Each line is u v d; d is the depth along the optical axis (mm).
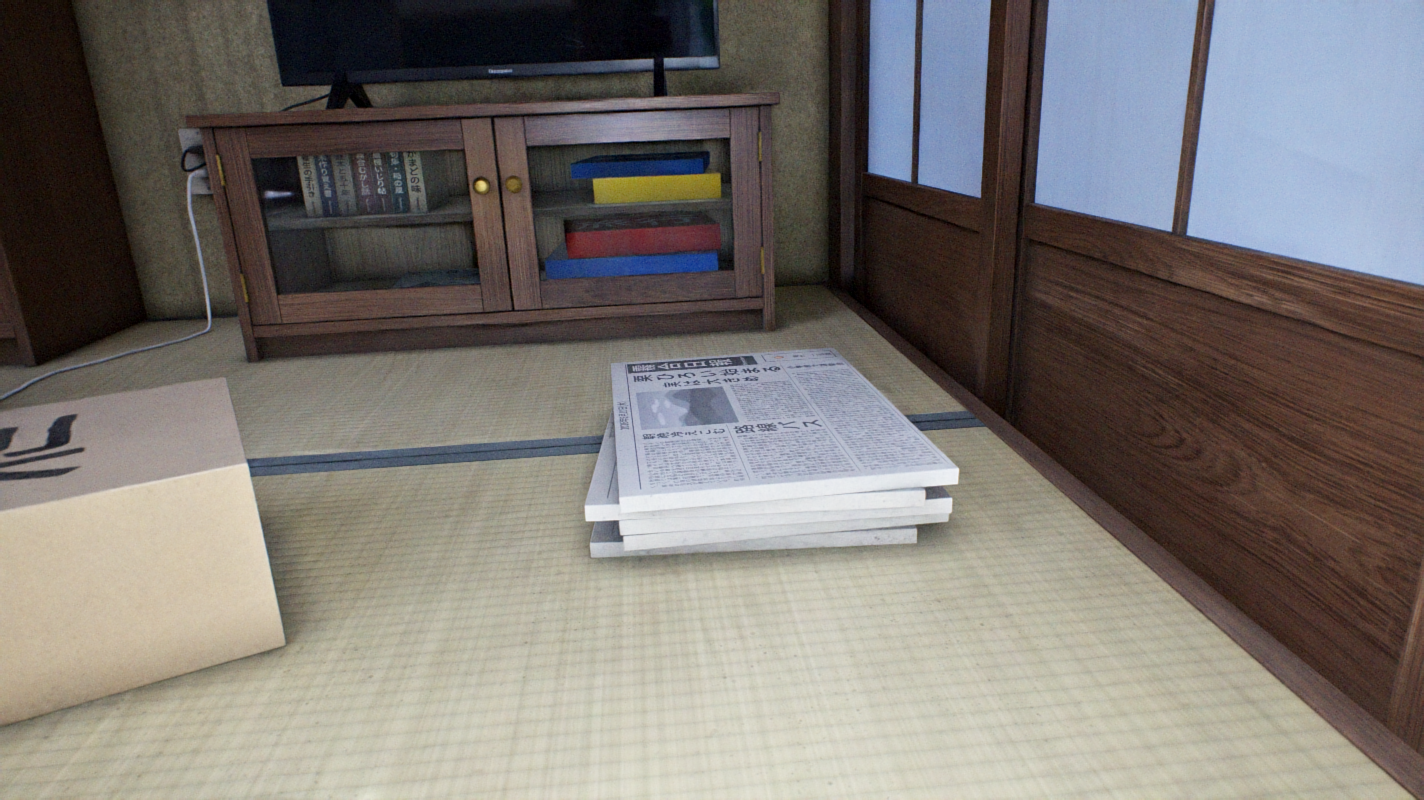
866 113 1667
